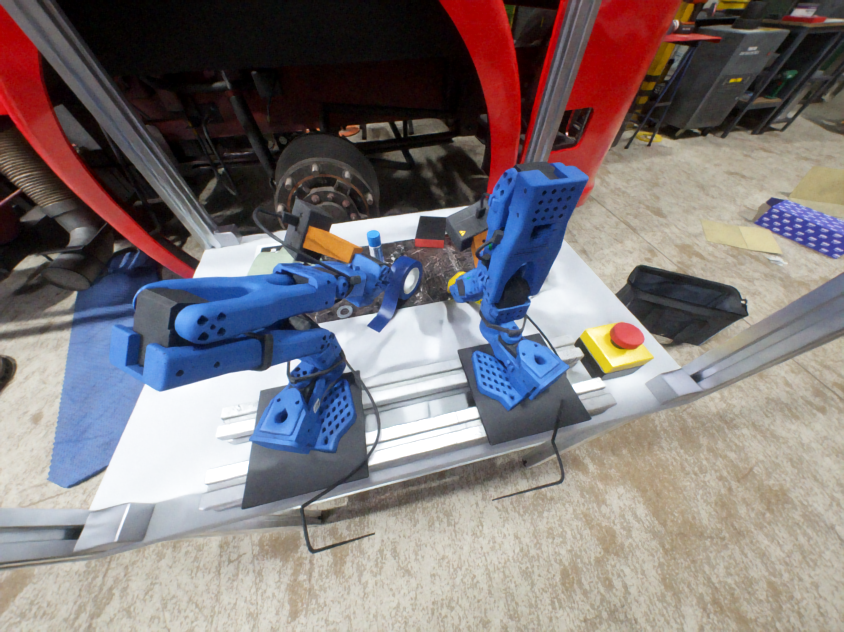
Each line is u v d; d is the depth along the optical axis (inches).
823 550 33.03
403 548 33.62
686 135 117.95
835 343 51.33
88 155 56.94
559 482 11.89
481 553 33.24
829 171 79.15
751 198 84.52
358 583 31.72
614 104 38.84
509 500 36.56
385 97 54.98
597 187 90.06
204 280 7.41
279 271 9.65
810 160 100.94
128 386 46.81
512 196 8.99
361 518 35.54
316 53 34.58
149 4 28.87
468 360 15.11
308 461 12.04
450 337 18.26
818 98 142.77
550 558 32.88
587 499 36.53
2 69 23.05
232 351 6.98
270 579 32.02
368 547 33.71
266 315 7.38
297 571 32.42
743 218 77.72
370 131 125.71
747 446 40.37
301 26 32.52
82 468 38.77
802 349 10.72
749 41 90.19
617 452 40.08
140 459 13.81
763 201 83.34
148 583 31.93
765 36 90.12
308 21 32.34
